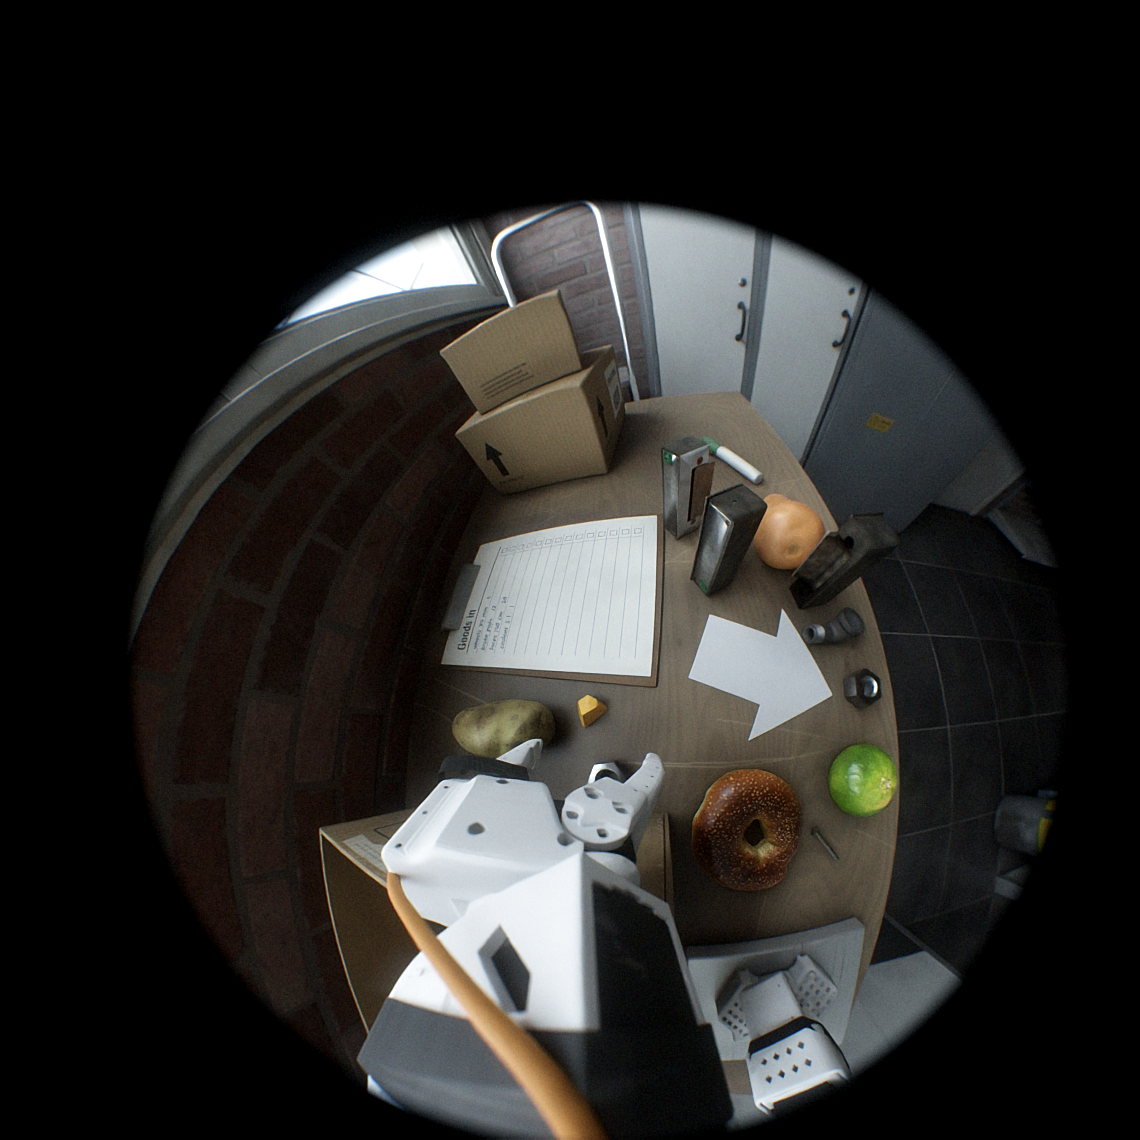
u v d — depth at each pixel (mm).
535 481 319
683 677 200
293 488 126
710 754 179
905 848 488
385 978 80
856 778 112
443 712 267
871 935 86
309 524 158
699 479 166
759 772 149
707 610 208
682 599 217
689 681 198
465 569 300
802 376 339
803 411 445
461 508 410
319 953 103
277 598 141
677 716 194
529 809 52
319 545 176
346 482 186
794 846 124
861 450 476
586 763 205
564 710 223
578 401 190
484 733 176
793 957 97
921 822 488
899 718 637
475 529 352
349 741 228
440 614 316
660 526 242
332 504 178
